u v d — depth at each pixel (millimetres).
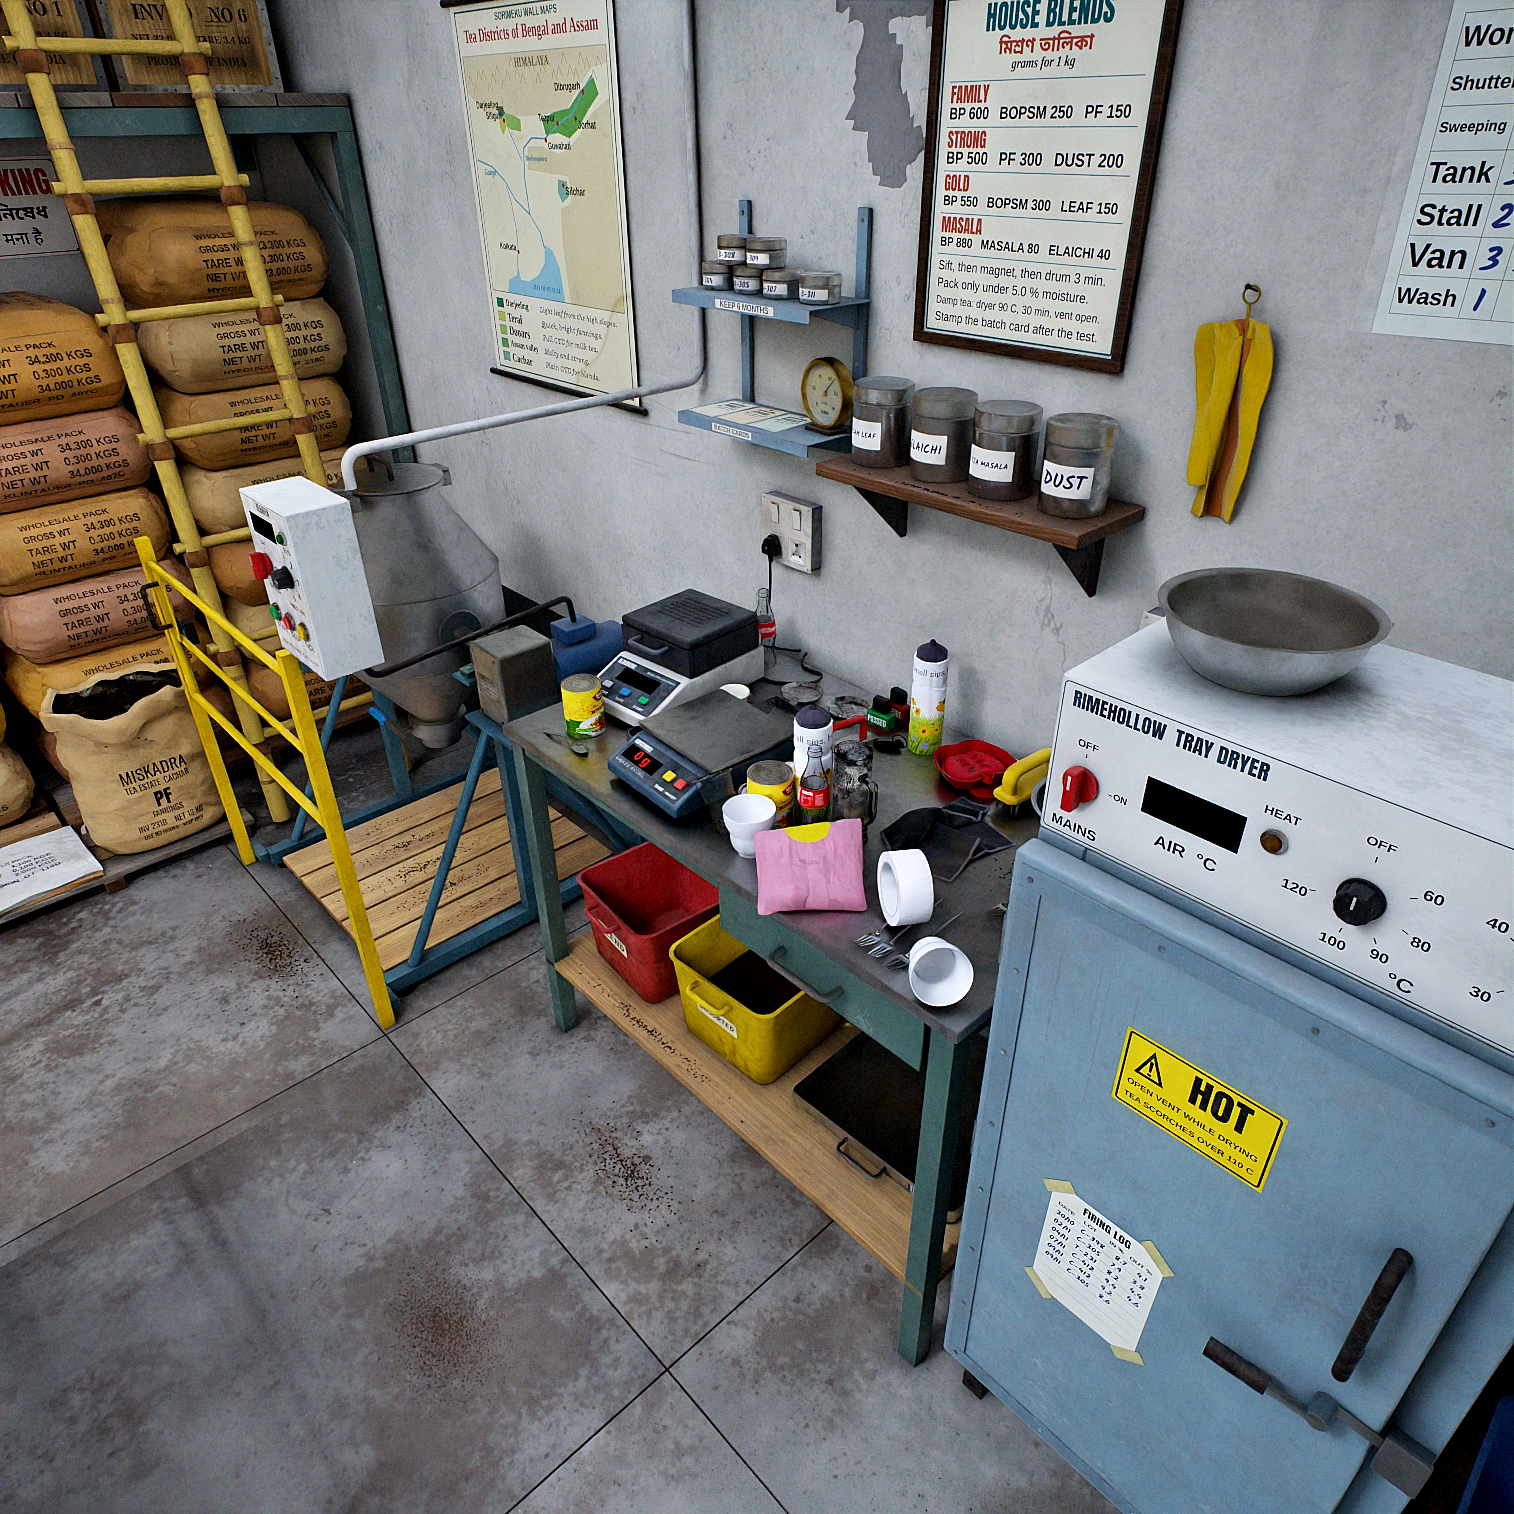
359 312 3288
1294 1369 1115
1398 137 1195
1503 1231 927
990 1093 1320
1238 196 1339
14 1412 1748
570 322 2474
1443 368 1245
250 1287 1931
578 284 2398
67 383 2700
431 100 2577
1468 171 1159
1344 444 1354
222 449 3015
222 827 3092
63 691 2873
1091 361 1549
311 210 3273
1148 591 1635
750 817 1689
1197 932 1017
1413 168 1194
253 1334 1856
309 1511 1618
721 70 1879
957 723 2040
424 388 3154
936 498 1636
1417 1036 900
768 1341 1833
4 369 2594
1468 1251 913
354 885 2262
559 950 2336
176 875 2993
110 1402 1760
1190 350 1453
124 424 2849
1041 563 1762
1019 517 1545
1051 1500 1618
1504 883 820
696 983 2013
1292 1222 1044
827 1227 2020
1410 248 1224
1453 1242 920
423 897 2814
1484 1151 868
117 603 2961
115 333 2574
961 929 1521
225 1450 1694
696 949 2125
